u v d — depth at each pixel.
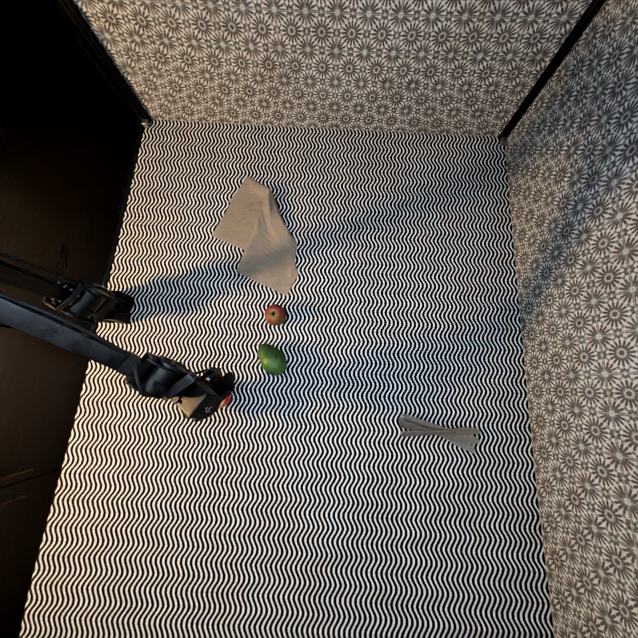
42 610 0.709
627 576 0.540
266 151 1.001
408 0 0.683
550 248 0.763
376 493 0.763
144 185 0.971
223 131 1.019
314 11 0.711
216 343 0.852
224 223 0.938
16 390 1.114
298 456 0.784
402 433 0.767
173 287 0.891
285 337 0.856
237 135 1.016
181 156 0.996
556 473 0.704
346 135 1.016
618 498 0.560
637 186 0.558
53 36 1.235
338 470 0.776
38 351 1.183
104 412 0.809
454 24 0.721
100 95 1.473
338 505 0.757
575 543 0.648
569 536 0.663
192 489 0.765
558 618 0.686
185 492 0.764
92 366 0.837
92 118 1.431
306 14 0.718
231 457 0.783
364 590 0.715
